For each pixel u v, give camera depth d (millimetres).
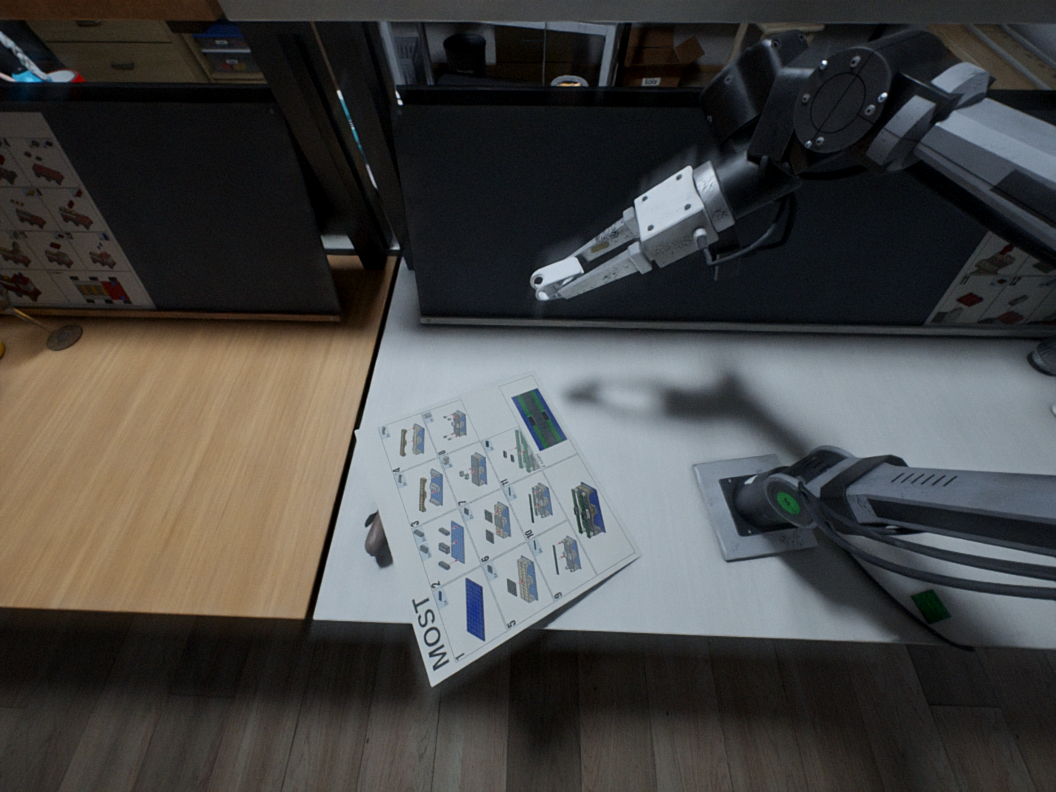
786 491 401
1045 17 301
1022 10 298
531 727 981
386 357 654
